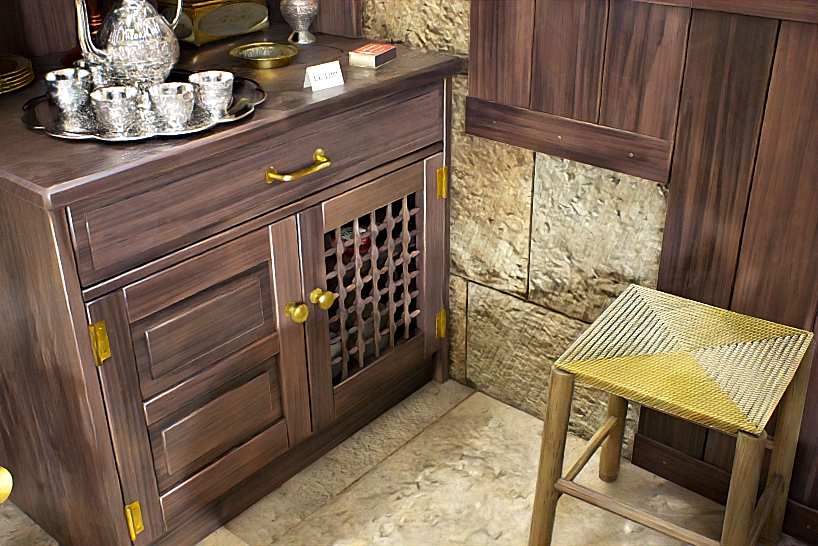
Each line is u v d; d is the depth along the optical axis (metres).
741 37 1.249
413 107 1.535
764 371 1.218
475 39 1.544
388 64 1.523
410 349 1.750
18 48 1.563
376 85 1.419
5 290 1.242
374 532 1.502
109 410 1.225
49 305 1.163
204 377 1.346
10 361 1.328
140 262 1.193
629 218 1.490
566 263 1.606
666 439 1.583
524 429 1.746
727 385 1.187
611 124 1.431
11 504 1.571
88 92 1.302
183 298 1.269
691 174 1.372
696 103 1.326
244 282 1.365
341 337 1.583
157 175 1.149
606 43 1.387
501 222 1.669
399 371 1.743
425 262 1.703
